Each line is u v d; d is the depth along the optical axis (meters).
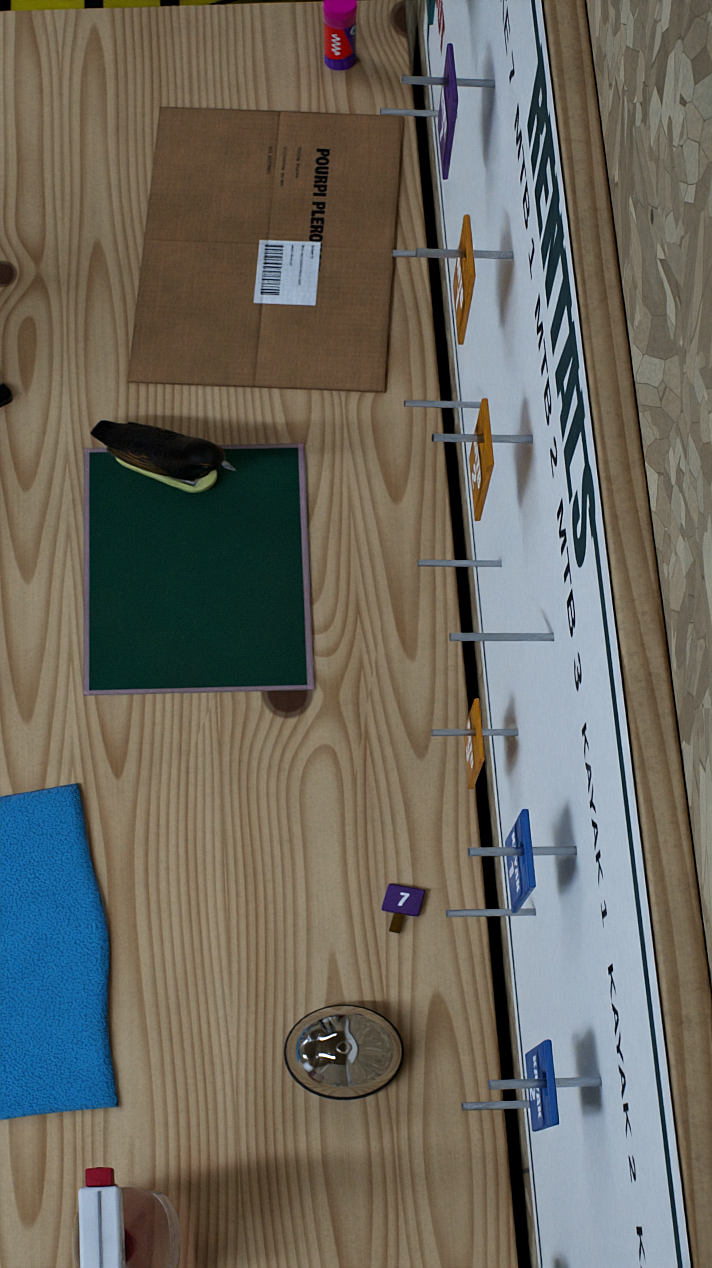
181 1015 1.653
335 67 1.970
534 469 1.074
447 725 1.741
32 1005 1.650
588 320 0.877
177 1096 1.630
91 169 1.934
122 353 1.865
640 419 0.860
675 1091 0.763
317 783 1.722
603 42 0.896
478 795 1.842
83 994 1.653
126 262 1.899
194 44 1.985
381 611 1.778
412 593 1.784
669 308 0.779
